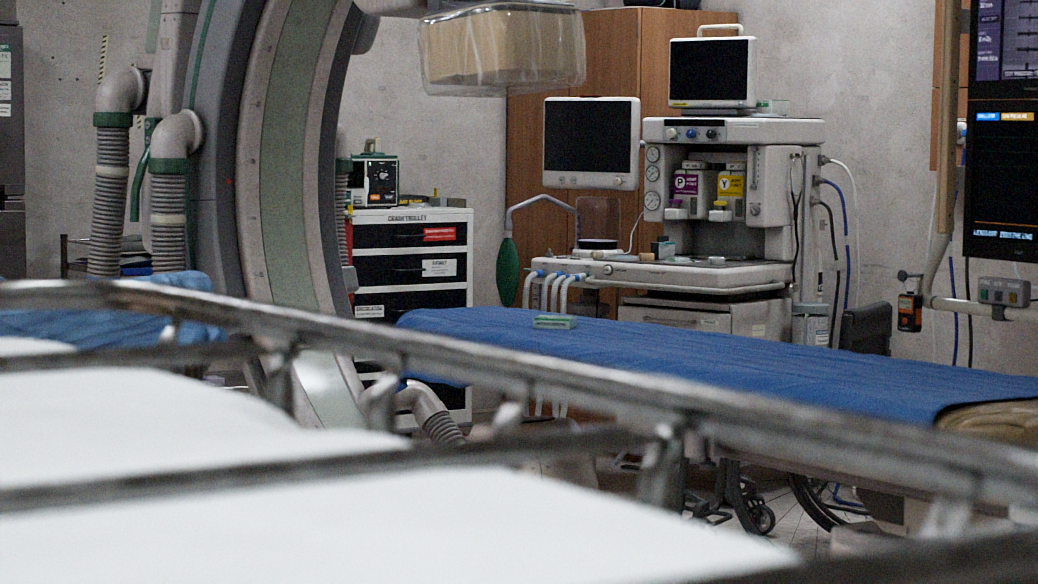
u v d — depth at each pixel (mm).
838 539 3307
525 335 4099
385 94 7791
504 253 7100
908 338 7022
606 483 7111
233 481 933
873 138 7123
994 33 4447
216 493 930
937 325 6905
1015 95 4385
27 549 807
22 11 6671
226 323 1595
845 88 7230
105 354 1401
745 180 6758
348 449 1060
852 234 7232
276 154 5041
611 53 7539
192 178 4987
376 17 5166
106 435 1120
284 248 5062
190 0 5033
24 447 1057
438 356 1306
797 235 6790
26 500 876
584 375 1163
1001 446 892
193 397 1297
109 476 904
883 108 7076
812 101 7377
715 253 7058
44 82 6737
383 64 7774
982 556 686
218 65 4881
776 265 6762
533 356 1215
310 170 5126
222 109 4908
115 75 5141
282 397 1481
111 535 836
